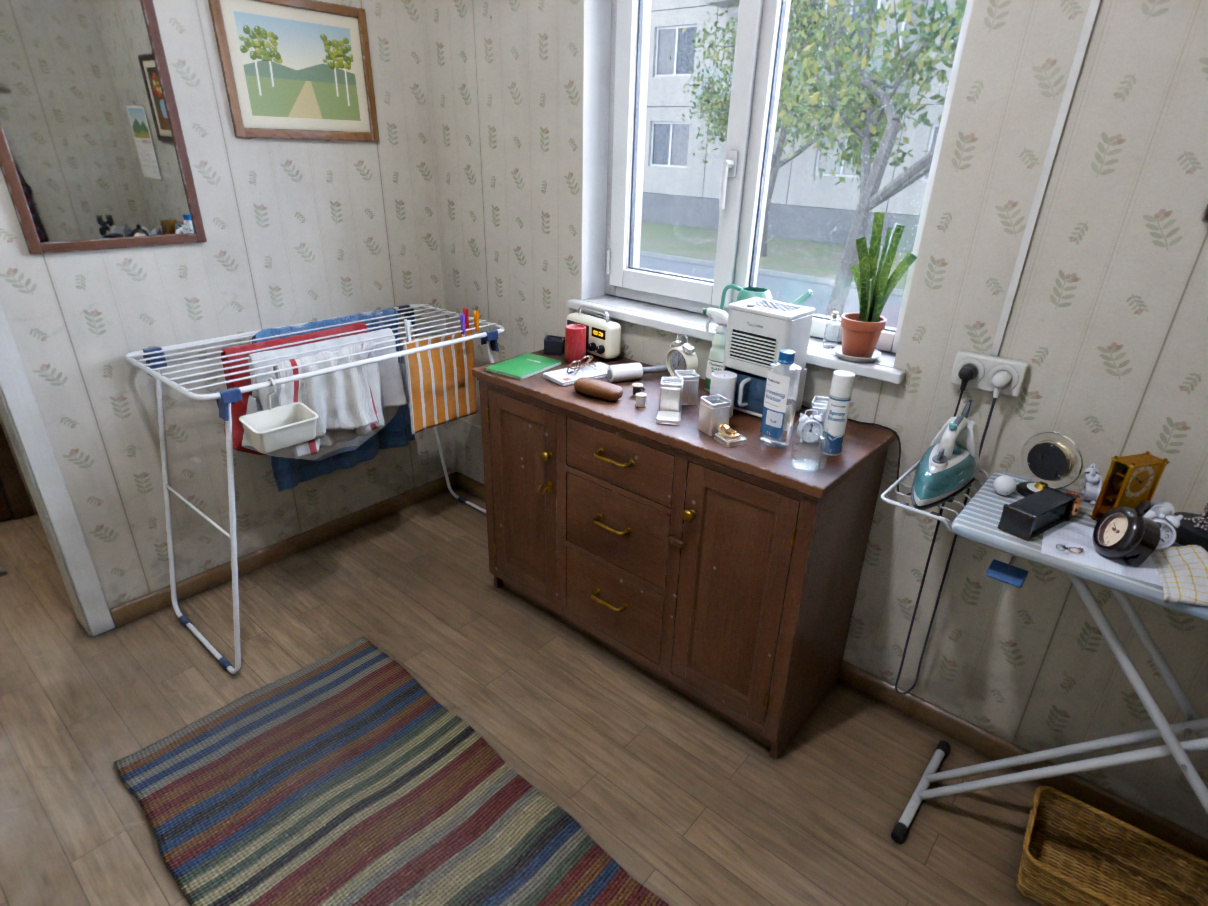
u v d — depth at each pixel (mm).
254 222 2279
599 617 2180
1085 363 1510
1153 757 1386
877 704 2089
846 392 1589
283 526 2679
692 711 2040
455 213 2718
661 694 2098
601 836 1671
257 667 2160
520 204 2471
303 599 2474
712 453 1664
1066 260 1476
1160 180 1344
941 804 1783
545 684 2123
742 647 1821
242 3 2074
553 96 2229
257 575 2599
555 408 2012
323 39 2270
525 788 1776
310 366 2061
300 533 2744
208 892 1524
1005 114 1469
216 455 2406
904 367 1762
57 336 1977
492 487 2349
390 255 2686
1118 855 1633
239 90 2131
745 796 1784
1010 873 1625
